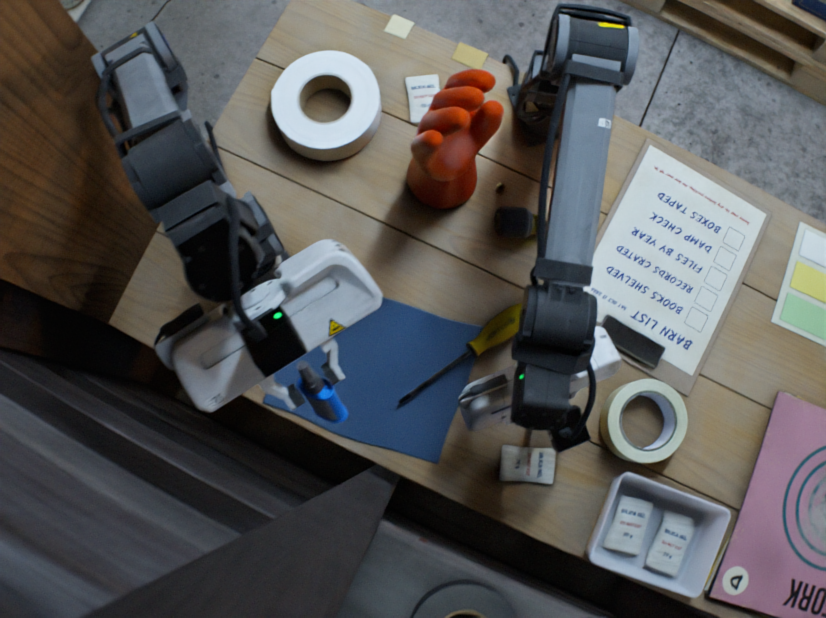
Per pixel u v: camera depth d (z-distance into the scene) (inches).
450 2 81.05
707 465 43.48
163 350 28.24
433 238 45.82
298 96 45.13
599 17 32.65
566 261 30.83
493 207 46.12
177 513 28.72
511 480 43.22
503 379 35.94
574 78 30.25
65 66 33.44
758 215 45.81
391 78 47.56
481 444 43.81
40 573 15.76
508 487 43.39
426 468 43.60
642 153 46.53
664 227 45.68
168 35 80.66
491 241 45.77
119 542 21.51
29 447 26.25
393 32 48.09
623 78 30.27
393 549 22.38
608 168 46.52
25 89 31.37
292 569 11.57
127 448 36.40
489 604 21.38
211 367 28.37
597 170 30.52
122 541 21.77
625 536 41.97
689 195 46.02
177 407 66.54
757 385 44.25
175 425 54.02
